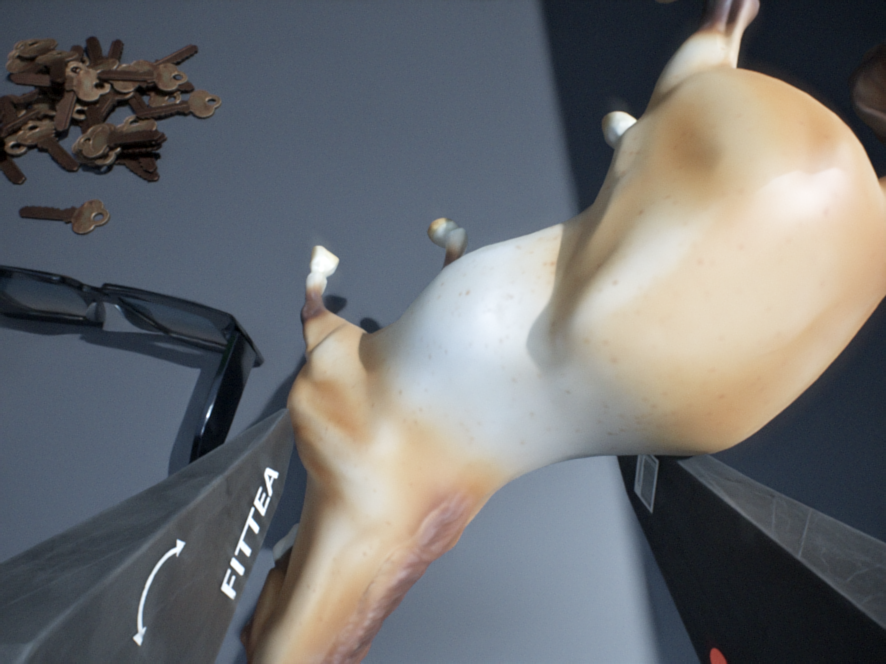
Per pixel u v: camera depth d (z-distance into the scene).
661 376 0.085
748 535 0.087
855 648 0.069
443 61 0.404
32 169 0.349
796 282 0.080
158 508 0.090
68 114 0.356
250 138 0.365
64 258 0.320
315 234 0.332
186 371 0.291
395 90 0.389
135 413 0.280
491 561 0.253
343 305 0.311
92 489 0.263
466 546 0.256
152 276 0.316
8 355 0.292
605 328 0.085
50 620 0.065
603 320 0.085
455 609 0.244
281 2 0.429
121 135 0.341
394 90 0.389
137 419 0.278
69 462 0.268
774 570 0.082
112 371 0.290
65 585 0.071
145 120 0.366
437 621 0.241
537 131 0.375
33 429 0.275
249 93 0.384
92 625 0.071
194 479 0.099
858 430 0.285
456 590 0.247
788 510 0.090
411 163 0.359
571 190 0.352
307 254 0.325
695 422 0.091
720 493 0.095
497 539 0.257
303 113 0.377
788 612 0.080
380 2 0.432
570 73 0.401
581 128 0.377
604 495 0.267
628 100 0.390
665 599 0.248
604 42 0.418
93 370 0.290
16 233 0.327
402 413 0.115
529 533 0.259
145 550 0.080
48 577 0.073
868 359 0.304
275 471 0.124
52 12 0.418
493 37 0.417
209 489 0.096
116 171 0.350
